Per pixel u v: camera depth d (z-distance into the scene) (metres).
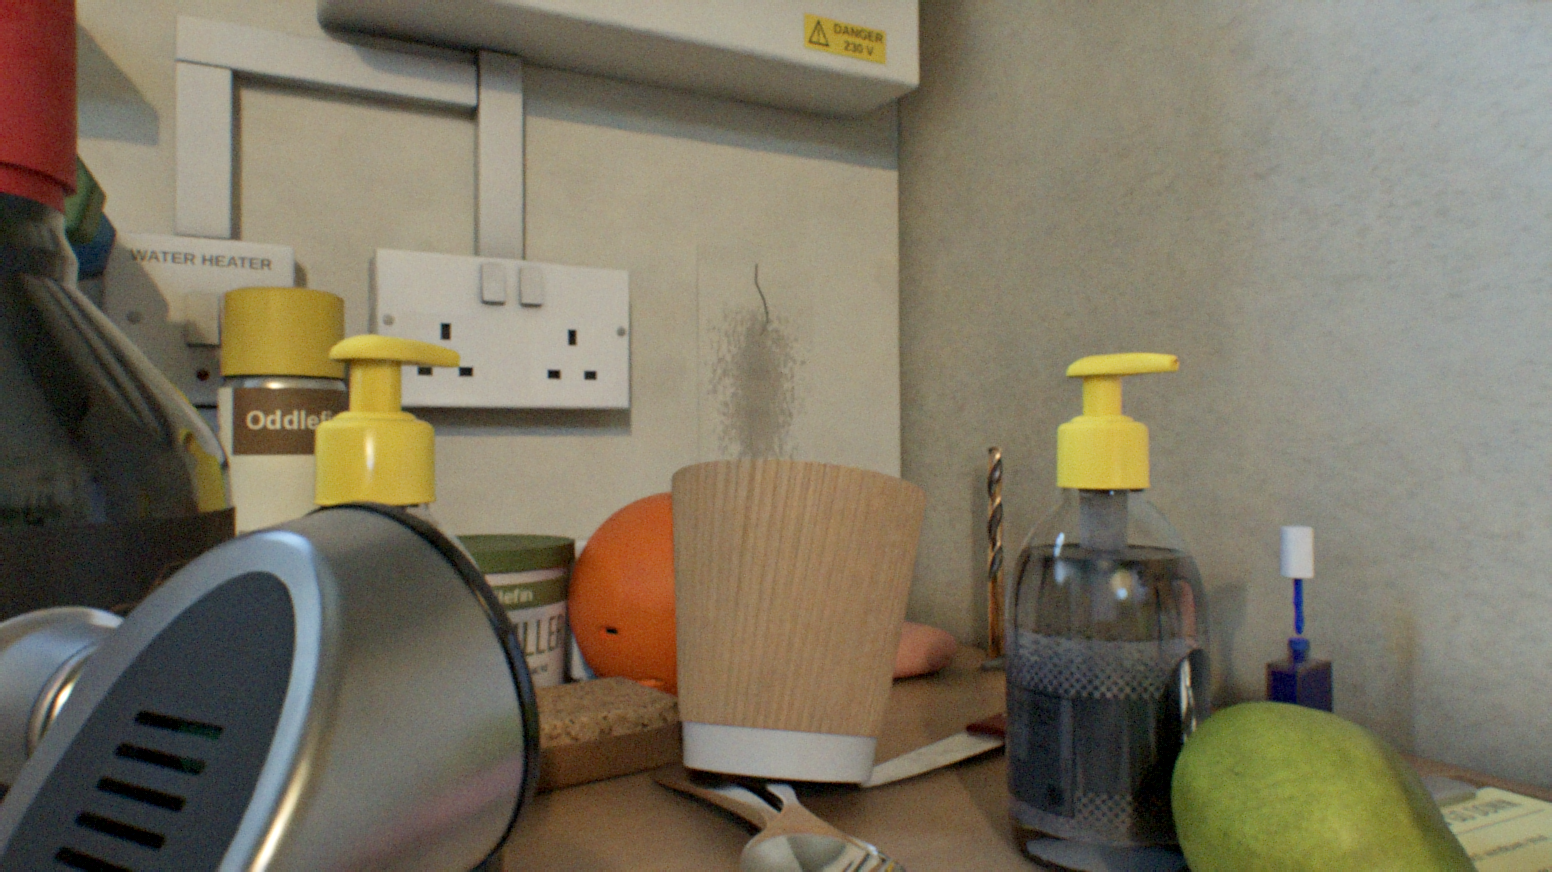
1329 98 0.491
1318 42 0.496
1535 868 0.322
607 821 0.376
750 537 0.379
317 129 0.591
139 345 0.525
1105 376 0.342
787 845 0.292
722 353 0.712
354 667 0.096
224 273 0.544
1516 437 0.421
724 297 0.714
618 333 0.637
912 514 0.403
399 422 0.264
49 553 0.168
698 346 0.703
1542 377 0.413
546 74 0.657
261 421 0.492
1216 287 0.544
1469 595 0.436
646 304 0.687
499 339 0.602
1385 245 0.468
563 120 0.662
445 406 0.588
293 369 0.498
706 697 0.379
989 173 0.698
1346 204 0.483
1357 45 0.479
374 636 0.099
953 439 0.729
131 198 0.546
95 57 0.539
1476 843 0.342
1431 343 0.450
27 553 0.166
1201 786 0.268
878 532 0.387
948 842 0.354
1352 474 0.480
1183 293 0.562
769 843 0.291
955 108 0.729
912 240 0.772
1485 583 0.431
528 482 0.646
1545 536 0.412
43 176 0.200
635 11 0.596
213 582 0.108
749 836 0.361
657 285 0.691
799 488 0.378
